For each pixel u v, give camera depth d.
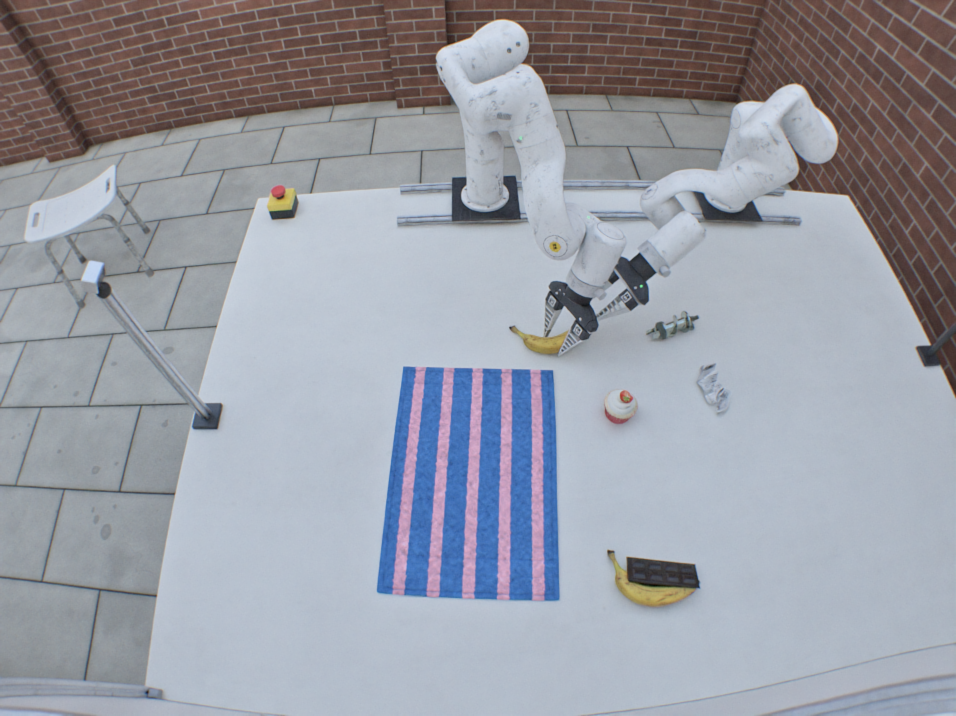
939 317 1.763
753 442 1.054
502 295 1.281
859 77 2.045
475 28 2.961
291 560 0.949
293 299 1.292
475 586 0.917
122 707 0.552
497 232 1.398
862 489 0.978
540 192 0.908
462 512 0.993
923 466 0.993
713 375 1.132
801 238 1.385
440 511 0.995
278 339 1.227
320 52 3.027
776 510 0.970
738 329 1.213
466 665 0.845
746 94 3.192
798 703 0.453
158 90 3.087
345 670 0.840
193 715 0.598
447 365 1.177
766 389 1.122
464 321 1.241
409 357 1.191
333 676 0.834
